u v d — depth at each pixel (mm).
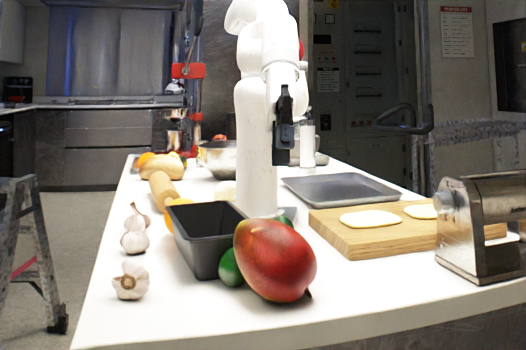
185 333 605
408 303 701
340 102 4990
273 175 1148
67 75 6017
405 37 5334
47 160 5210
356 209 1131
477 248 765
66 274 2882
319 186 1523
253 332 625
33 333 2161
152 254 914
